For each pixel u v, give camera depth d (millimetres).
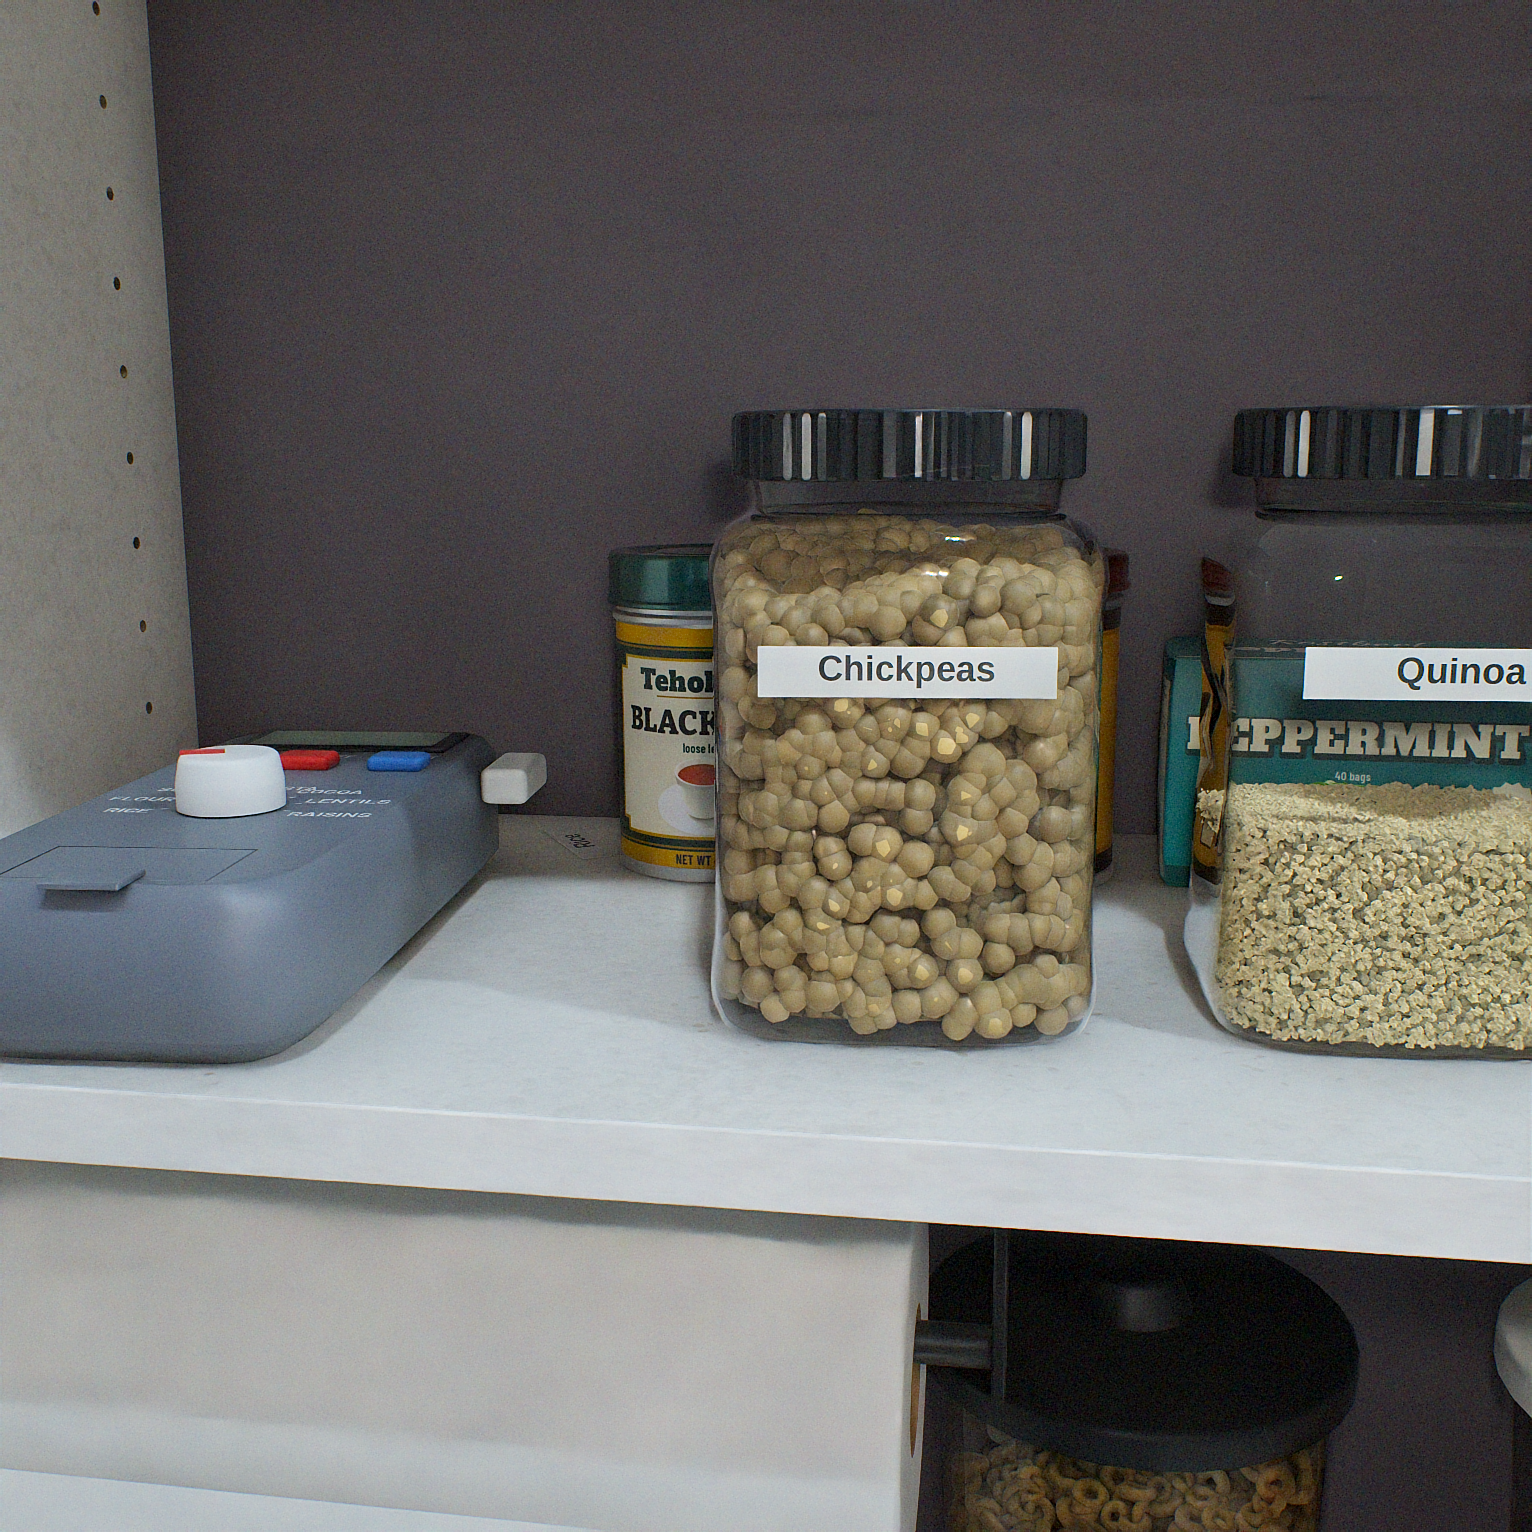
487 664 675
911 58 606
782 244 626
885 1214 370
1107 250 607
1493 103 578
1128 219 604
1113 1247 630
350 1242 471
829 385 633
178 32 647
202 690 698
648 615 568
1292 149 591
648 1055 417
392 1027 438
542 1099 390
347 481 670
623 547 602
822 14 608
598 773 676
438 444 661
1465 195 585
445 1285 460
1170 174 599
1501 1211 348
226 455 676
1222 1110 381
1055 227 609
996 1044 423
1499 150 580
